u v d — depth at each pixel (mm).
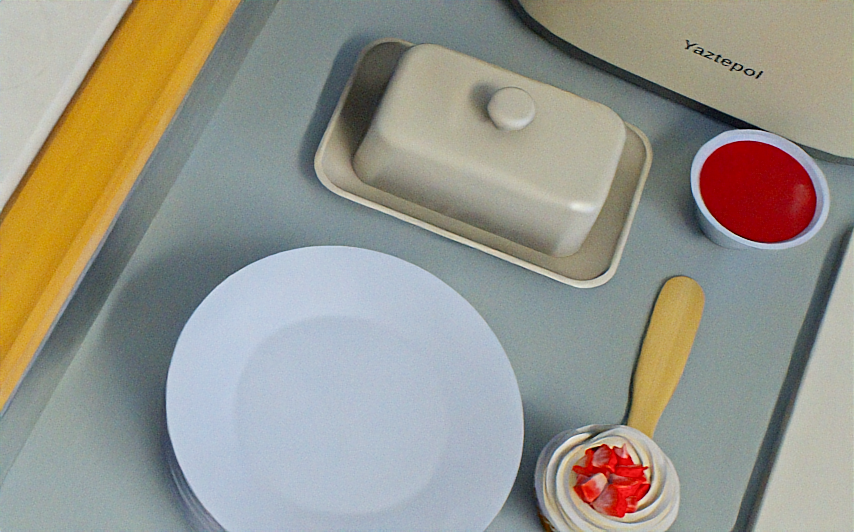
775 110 820
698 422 784
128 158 576
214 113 862
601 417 786
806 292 814
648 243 827
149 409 789
